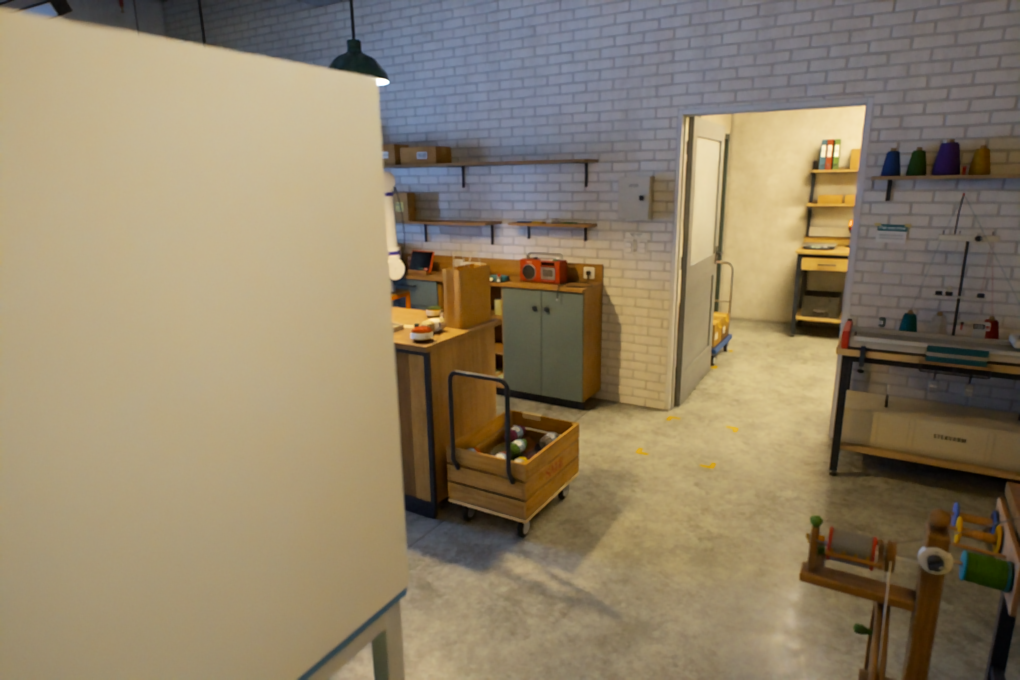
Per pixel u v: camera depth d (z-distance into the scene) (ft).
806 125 21.959
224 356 2.674
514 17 14.877
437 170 16.900
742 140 23.094
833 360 18.940
